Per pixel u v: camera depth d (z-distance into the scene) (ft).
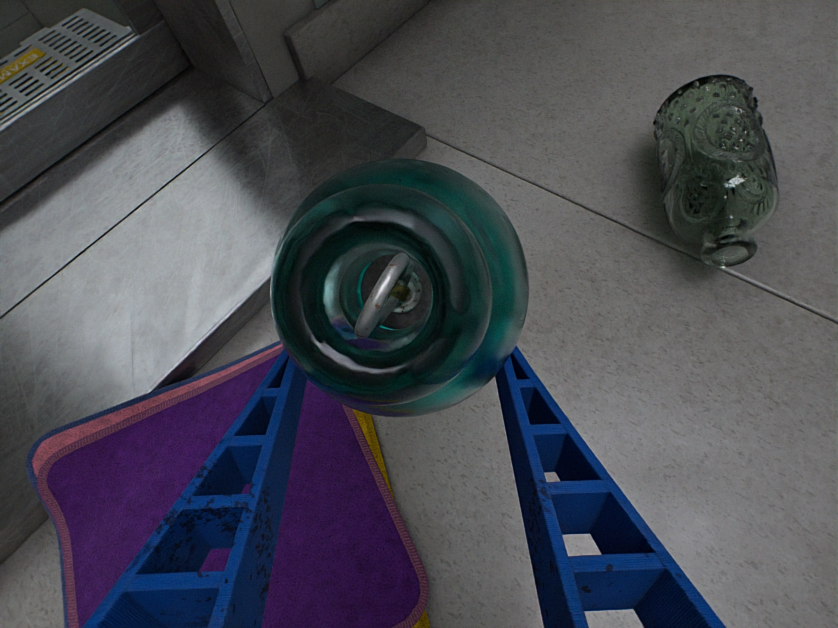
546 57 1.403
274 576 0.798
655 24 1.411
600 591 0.276
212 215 1.172
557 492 0.295
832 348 0.882
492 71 1.404
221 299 1.042
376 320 0.244
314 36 1.336
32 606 0.845
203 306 1.039
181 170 1.270
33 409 0.968
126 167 1.307
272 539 0.320
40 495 0.865
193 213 1.184
